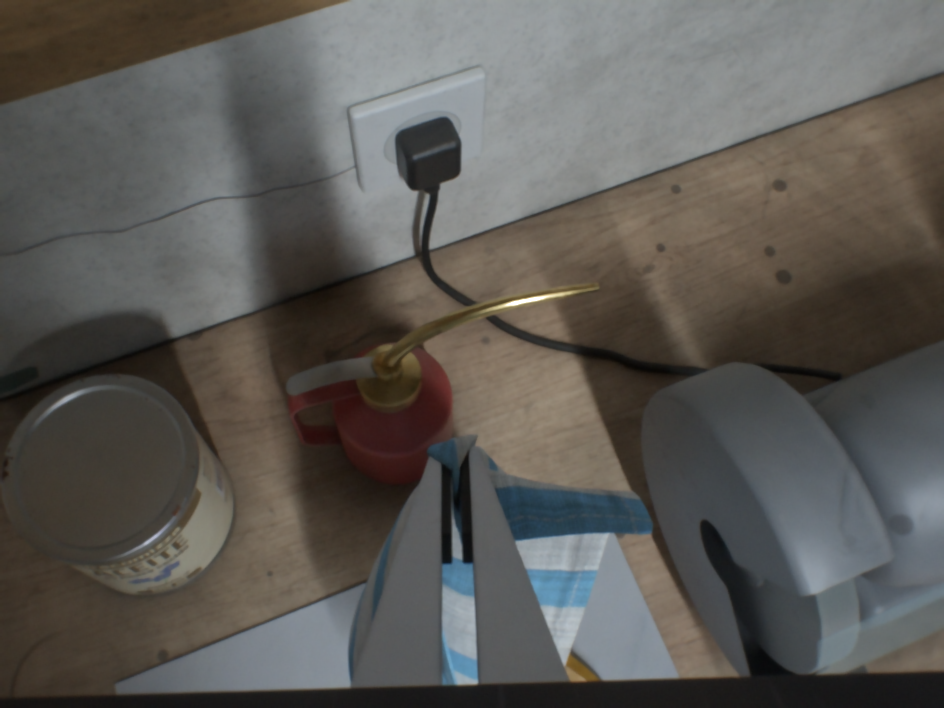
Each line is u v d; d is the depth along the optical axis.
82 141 0.516
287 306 0.745
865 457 0.530
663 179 0.795
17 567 0.666
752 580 0.552
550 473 0.700
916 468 0.519
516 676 0.146
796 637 0.528
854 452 0.535
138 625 0.654
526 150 0.696
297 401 0.611
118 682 0.638
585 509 0.218
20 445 0.575
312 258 0.712
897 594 0.619
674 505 0.600
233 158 0.576
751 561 0.510
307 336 0.736
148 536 0.557
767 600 0.550
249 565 0.670
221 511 0.643
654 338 0.742
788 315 0.751
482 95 0.599
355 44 0.532
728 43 0.677
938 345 0.580
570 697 0.110
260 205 0.630
